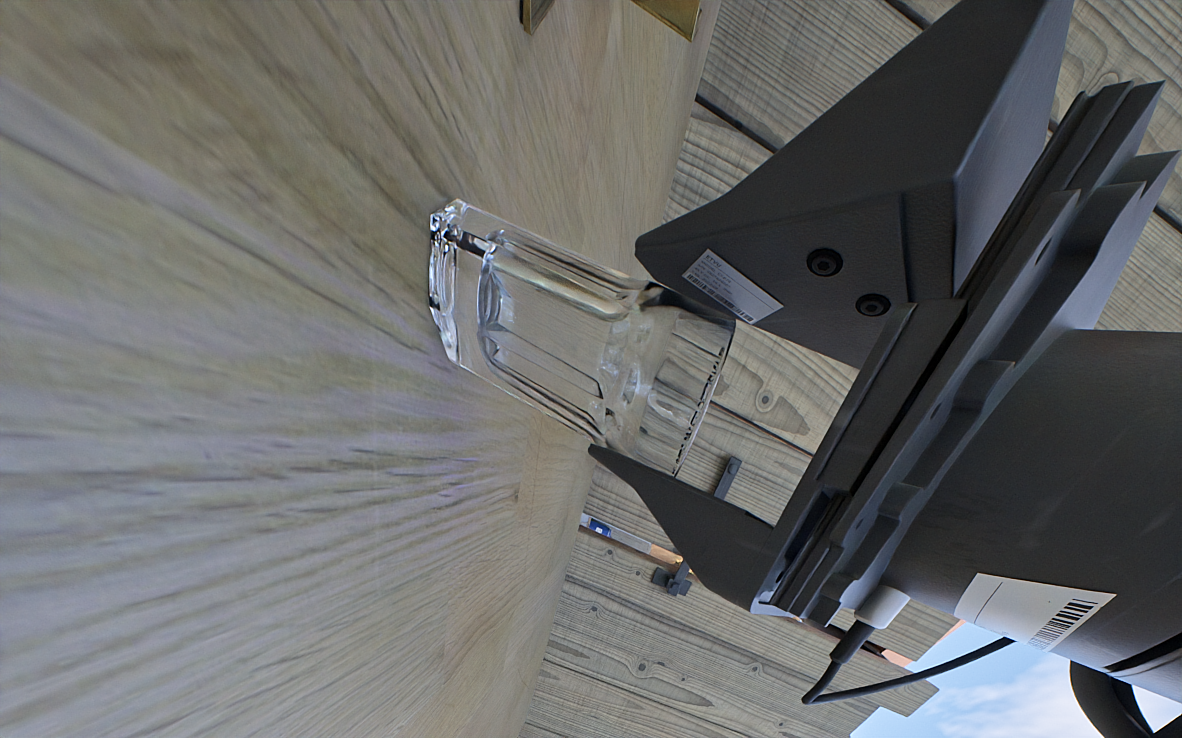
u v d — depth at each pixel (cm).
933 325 6.2
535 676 72.9
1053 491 6.9
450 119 9.0
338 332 8.1
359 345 8.7
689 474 59.1
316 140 6.4
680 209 43.1
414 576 14.7
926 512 8.3
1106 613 7.2
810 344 10.5
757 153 40.3
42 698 5.5
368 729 15.4
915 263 7.2
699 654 81.2
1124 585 6.8
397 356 9.9
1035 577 7.6
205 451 6.4
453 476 15.0
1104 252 5.7
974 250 7.1
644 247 9.2
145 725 7.0
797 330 10.1
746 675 83.3
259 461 7.4
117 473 5.5
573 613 78.0
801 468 57.2
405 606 14.9
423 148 8.5
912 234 6.7
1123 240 6.0
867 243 7.0
